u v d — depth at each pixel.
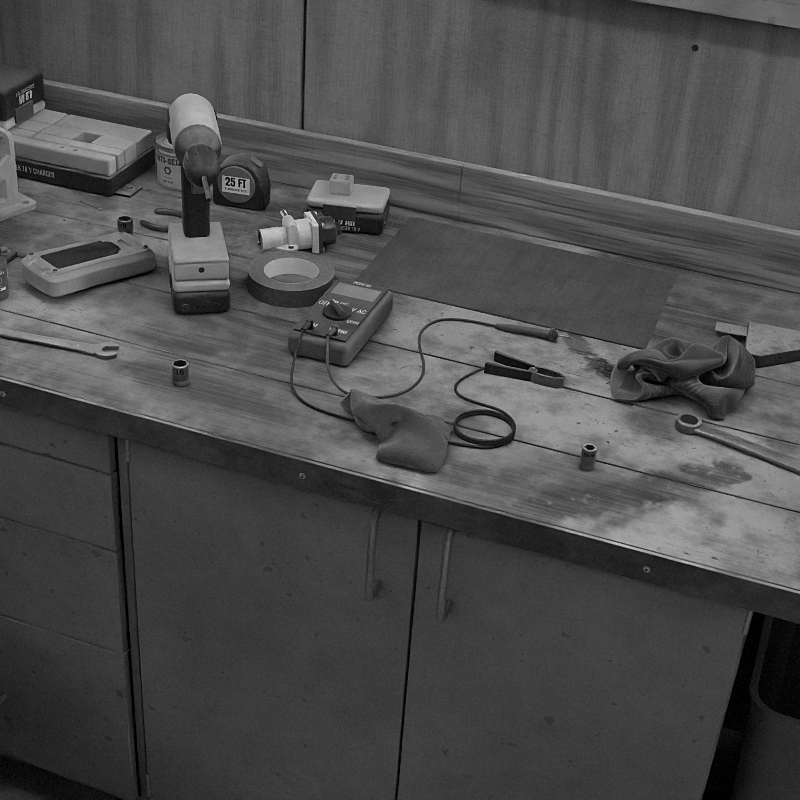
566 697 1.705
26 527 1.904
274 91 2.144
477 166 2.067
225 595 1.828
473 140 2.068
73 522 1.865
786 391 1.747
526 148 2.044
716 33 1.862
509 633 1.686
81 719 2.078
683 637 1.595
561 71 1.966
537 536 1.494
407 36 2.022
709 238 1.983
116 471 1.843
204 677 1.926
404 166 2.099
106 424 1.637
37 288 1.820
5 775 2.285
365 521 1.677
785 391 1.747
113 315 1.805
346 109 2.116
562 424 1.652
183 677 1.942
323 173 2.154
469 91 2.031
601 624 1.628
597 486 1.549
